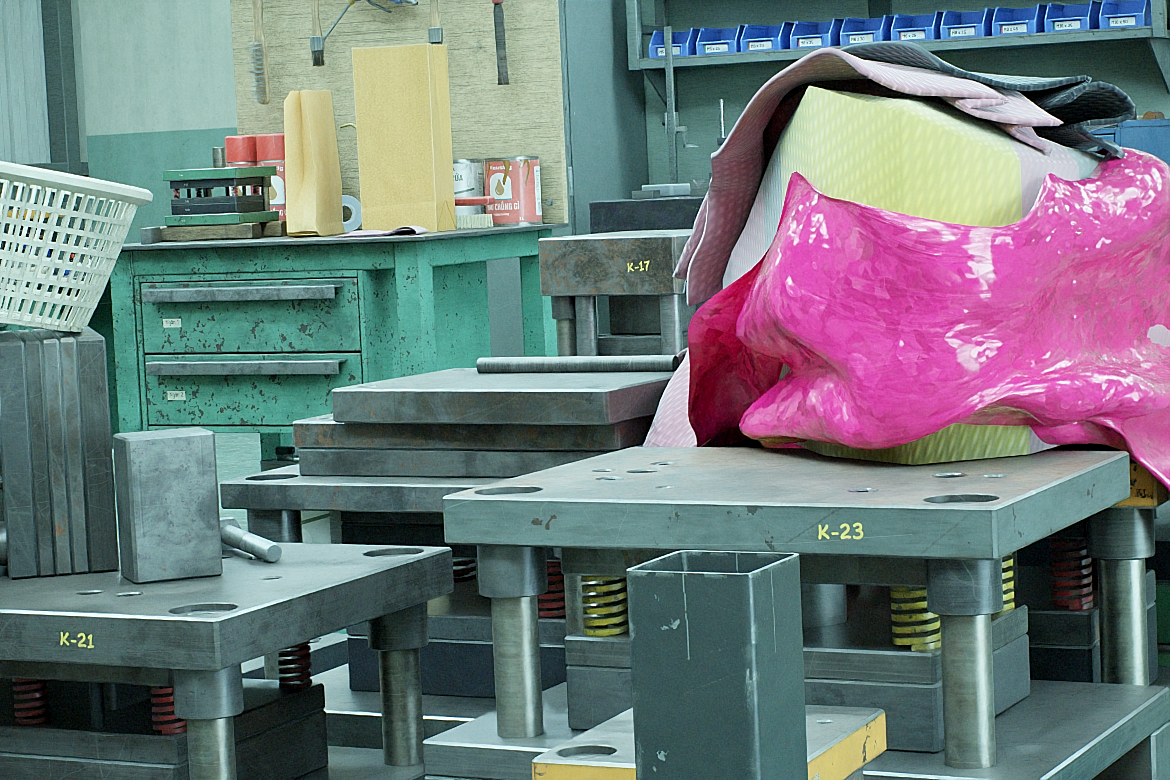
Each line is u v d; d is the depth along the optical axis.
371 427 1.796
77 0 12.362
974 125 1.499
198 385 4.947
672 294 2.190
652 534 1.353
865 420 1.431
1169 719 1.634
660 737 0.961
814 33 6.648
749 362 1.617
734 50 6.589
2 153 11.969
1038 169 1.480
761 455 1.529
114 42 12.231
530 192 5.070
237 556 1.623
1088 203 1.482
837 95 1.474
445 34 5.216
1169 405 1.515
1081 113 1.597
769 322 1.491
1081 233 1.467
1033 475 1.381
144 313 4.986
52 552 1.572
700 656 0.951
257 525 1.815
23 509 1.566
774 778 0.958
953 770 1.300
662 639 0.957
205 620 1.400
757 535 1.326
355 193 5.341
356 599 1.521
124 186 1.566
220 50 11.979
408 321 4.729
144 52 12.163
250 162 5.363
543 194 5.154
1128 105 1.553
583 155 6.594
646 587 0.958
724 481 1.416
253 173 5.067
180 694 1.422
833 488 1.365
